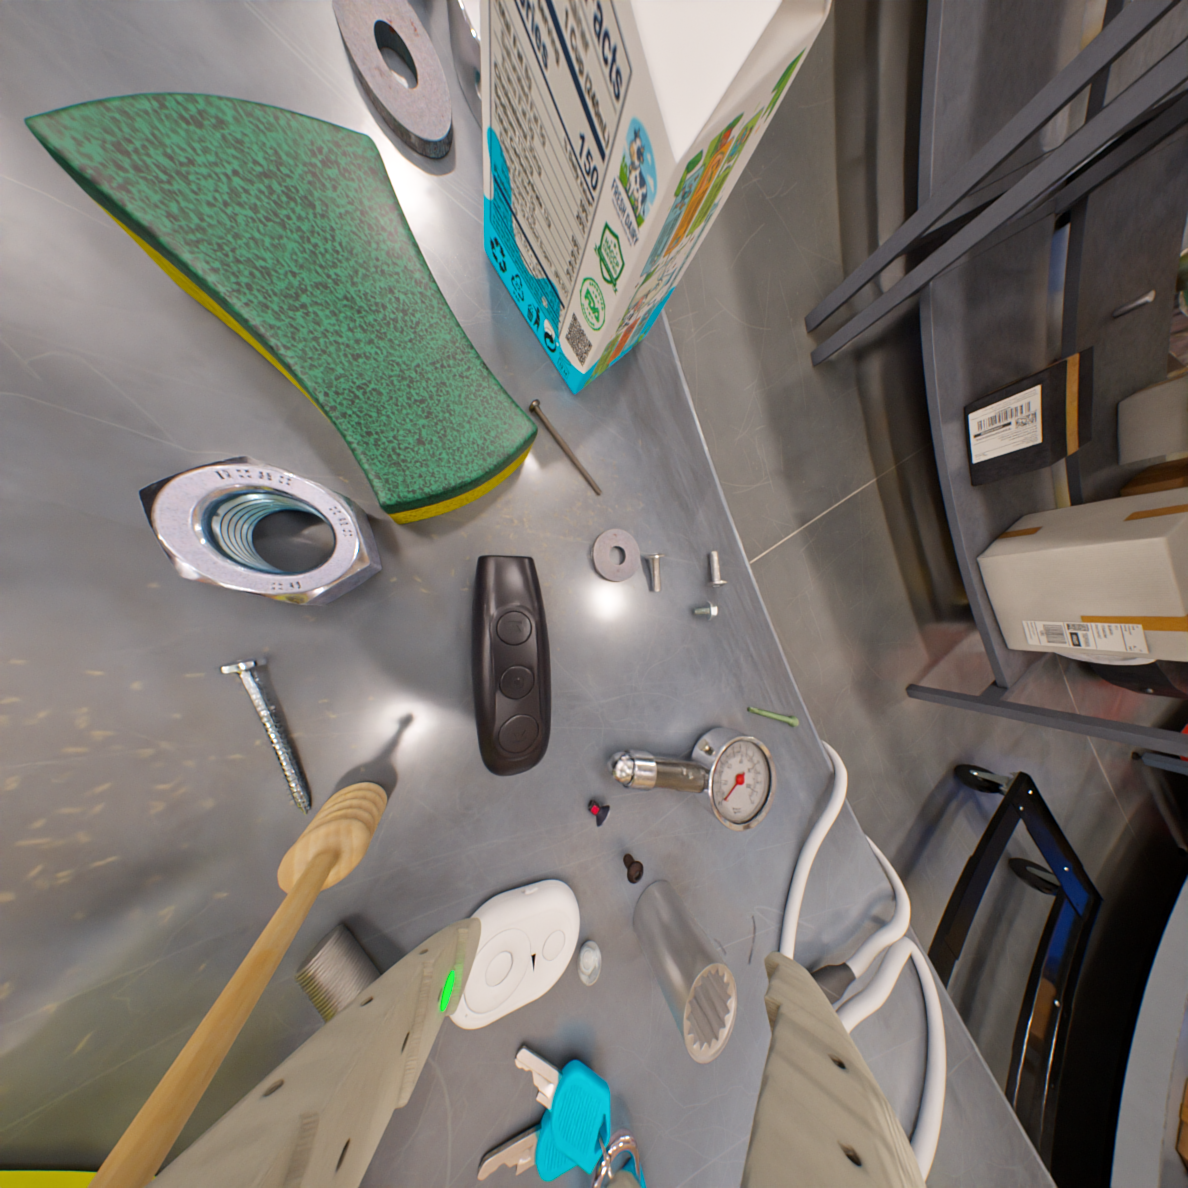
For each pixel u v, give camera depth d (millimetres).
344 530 113
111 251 113
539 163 114
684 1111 204
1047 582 1145
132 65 117
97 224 113
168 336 116
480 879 155
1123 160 1124
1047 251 1200
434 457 118
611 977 185
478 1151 160
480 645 133
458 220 146
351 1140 53
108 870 115
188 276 103
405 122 136
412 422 115
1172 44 1279
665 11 85
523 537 158
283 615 124
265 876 126
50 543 108
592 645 175
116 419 112
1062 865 1564
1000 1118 325
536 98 106
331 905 134
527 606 138
